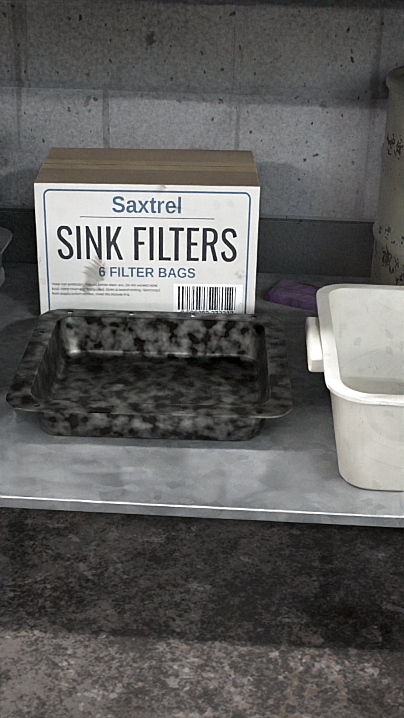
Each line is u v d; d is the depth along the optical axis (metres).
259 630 1.193
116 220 1.341
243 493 1.027
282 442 1.121
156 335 1.299
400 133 1.266
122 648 1.160
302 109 1.548
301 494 1.028
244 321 1.292
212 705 1.083
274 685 1.112
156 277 1.378
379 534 1.373
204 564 1.305
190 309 1.400
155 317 1.295
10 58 1.538
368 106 1.543
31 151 1.601
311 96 1.541
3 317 1.414
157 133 1.578
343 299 1.224
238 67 1.528
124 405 1.081
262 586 1.267
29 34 1.521
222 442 1.118
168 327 1.296
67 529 1.367
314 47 1.505
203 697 1.094
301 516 1.002
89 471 1.058
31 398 1.091
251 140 1.574
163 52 1.522
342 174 1.589
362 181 1.595
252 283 1.384
